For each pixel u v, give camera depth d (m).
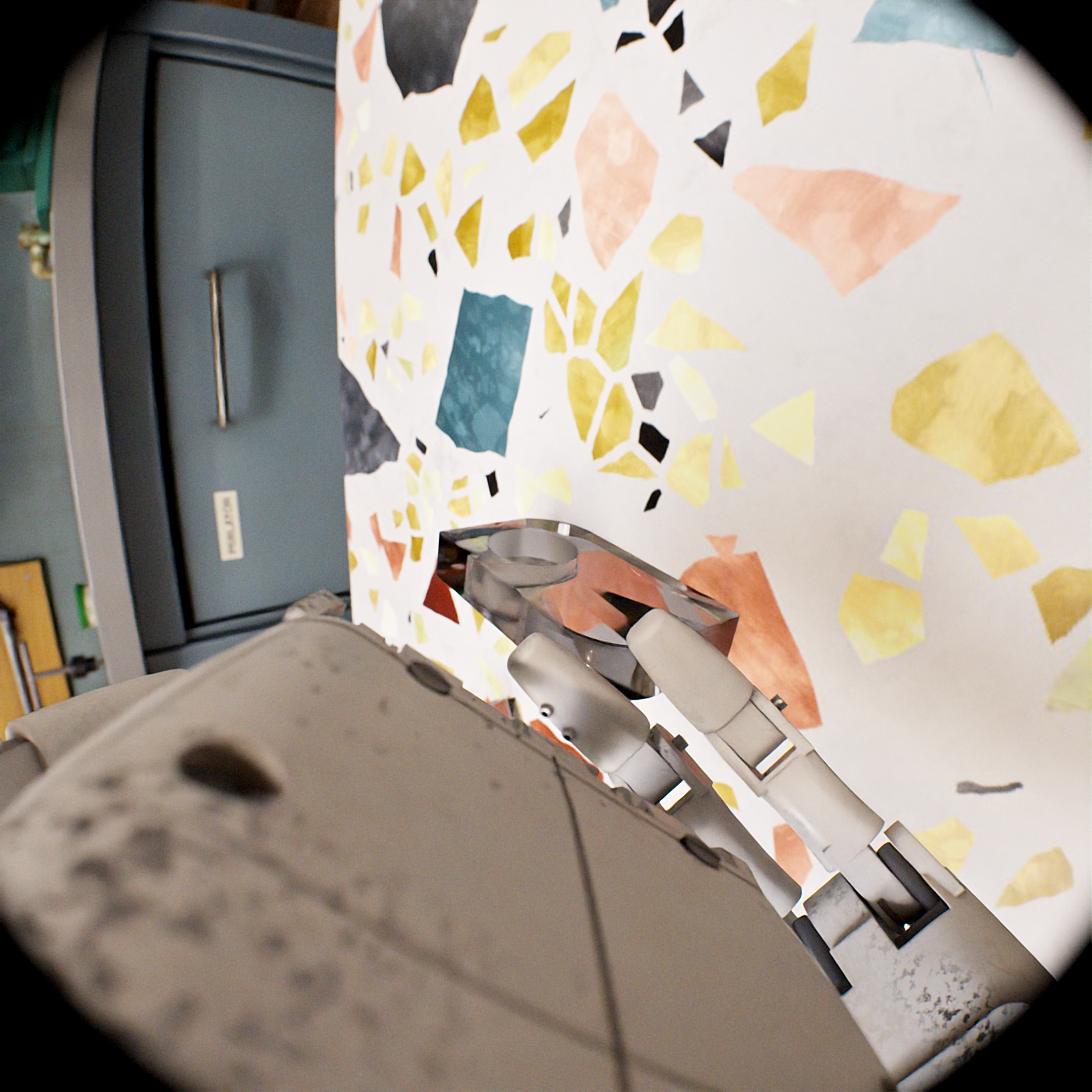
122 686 0.084
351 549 0.488
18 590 0.898
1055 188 0.111
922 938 0.081
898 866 0.092
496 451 0.298
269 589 0.665
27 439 0.876
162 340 0.545
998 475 0.132
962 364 0.135
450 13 0.277
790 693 0.186
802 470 0.173
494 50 0.254
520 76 0.243
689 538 0.210
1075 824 0.124
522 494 0.286
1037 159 0.112
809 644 0.179
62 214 0.429
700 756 0.220
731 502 0.194
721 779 0.213
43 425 0.888
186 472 0.585
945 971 0.075
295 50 0.533
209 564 0.618
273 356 0.615
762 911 0.062
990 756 0.140
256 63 0.527
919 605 0.151
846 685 0.171
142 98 0.466
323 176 0.603
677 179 0.191
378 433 0.411
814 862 0.186
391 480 0.405
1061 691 0.126
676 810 0.109
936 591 0.147
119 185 0.476
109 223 0.479
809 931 0.095
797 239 0.163
